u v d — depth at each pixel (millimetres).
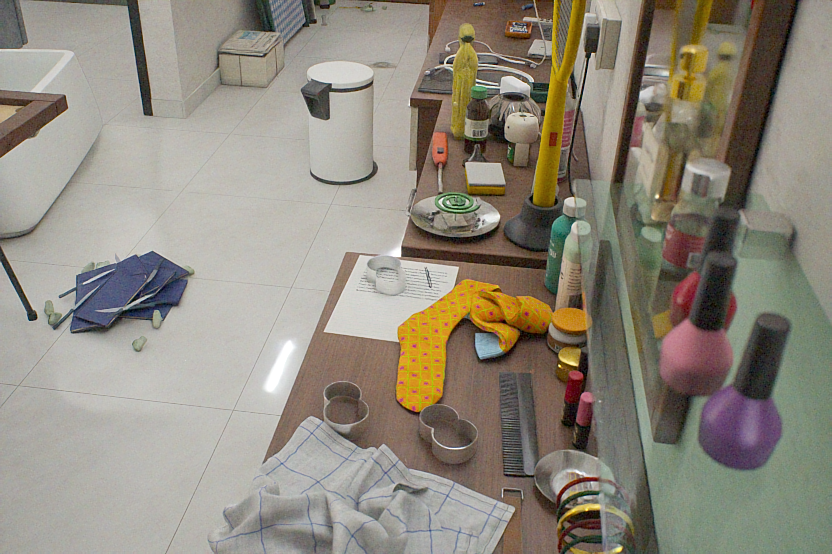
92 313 2395
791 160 486
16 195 2733
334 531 739
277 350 2348
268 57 4213
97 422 2070
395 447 905
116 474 1921
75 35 4940
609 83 1390
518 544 792
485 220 1355
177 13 3651
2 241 2823
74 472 1922
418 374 1001
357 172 3279
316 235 2927
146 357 2301
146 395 2164
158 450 1993
